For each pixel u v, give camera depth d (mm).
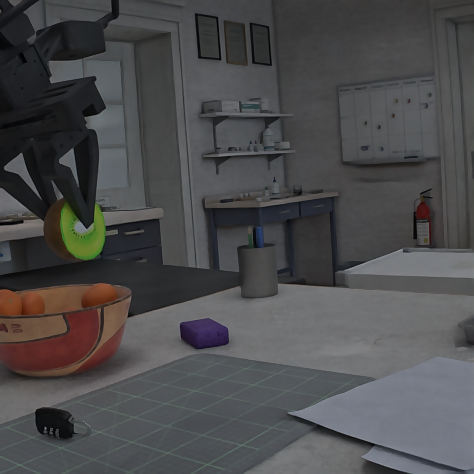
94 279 2411
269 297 1367
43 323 842
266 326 1125
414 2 4889
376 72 5173
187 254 4899
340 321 1120
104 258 3079
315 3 5424
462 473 542
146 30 4570
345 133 5405
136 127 4994
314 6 5434
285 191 5798
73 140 513
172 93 4779
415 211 5064
